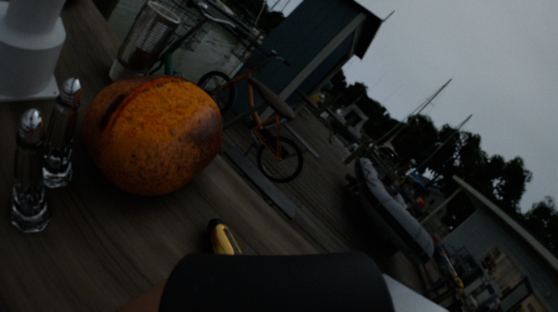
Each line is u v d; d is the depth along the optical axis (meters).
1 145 0.116
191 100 0.274
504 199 19.277
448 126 36.694
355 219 3.676
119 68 0.330
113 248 0.177
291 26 2.743
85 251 0.150
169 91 0.251
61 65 0.248
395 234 2.517
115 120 0.187
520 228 4.548
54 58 0.184
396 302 0.064
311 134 6.017
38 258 0.106
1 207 0.094
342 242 2.681
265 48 2.877
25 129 0.082
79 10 0.372
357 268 0.052
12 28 0.108
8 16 0.098
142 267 0.188
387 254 3.551
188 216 0.288
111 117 0.183
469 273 5.210
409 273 3.706
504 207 20.376
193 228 0.279
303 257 0.060
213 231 0.266
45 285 0.098
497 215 6.201
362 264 0.053
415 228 2.455
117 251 0.178
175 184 0.242
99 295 0.133
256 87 1.020
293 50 2.812
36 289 0.088
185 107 0.256
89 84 0.285
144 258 0.197
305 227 2.325
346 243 2.742
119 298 0.146
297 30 2.741
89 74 0.297
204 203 0.329
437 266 6.521
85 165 0.207
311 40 2.737
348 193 3.558
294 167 3.361
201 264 0.053
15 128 0.140
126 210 0.219
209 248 0.257
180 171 0.239
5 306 0.055
